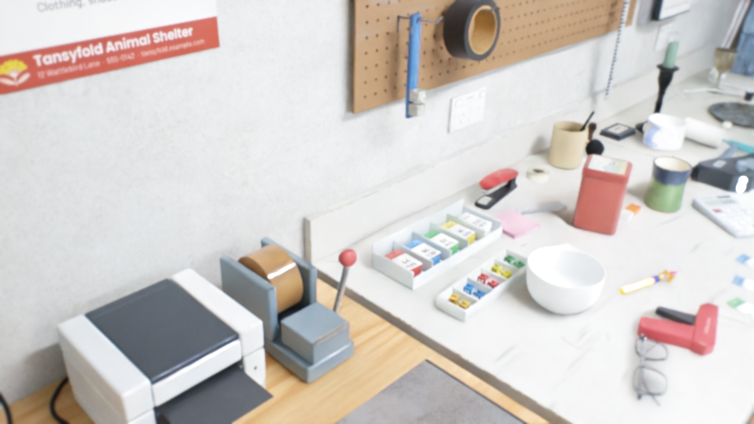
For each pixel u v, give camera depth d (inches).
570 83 67.04
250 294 37.14
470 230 49.21
